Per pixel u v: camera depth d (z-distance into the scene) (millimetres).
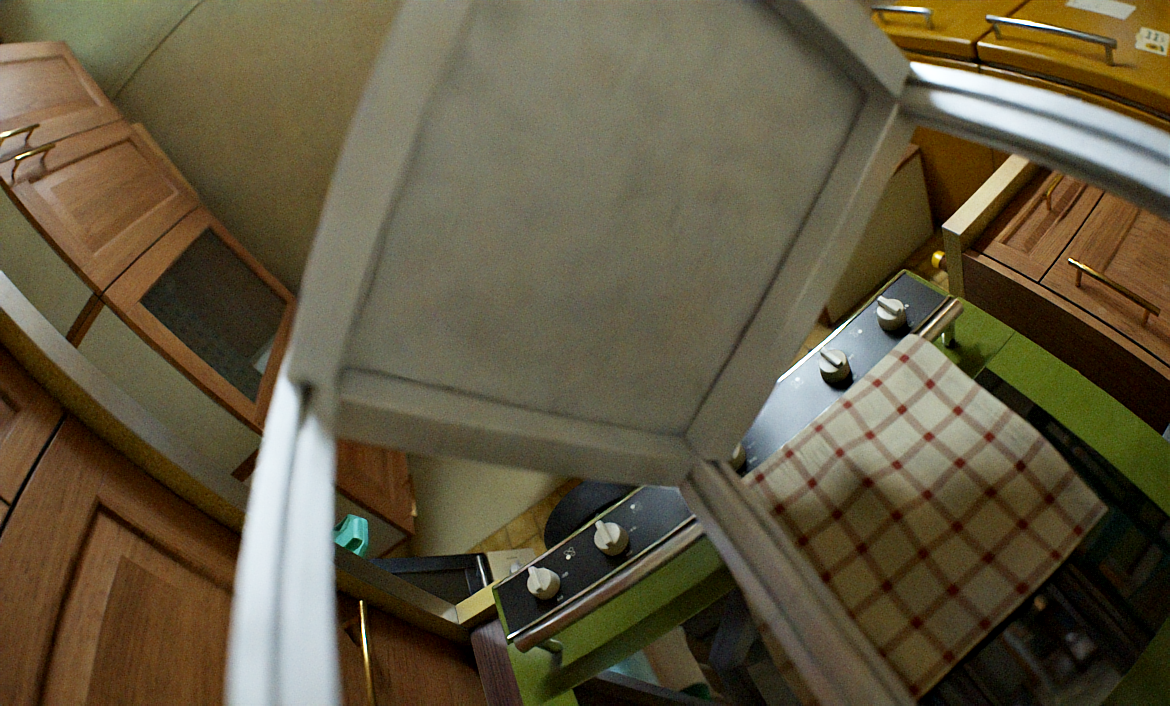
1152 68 497
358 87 1580
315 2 1383
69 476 345
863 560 404
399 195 313
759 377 441
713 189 382
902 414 471
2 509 249
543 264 369
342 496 1221
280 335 1402
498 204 337
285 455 251
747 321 457
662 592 566
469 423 367
